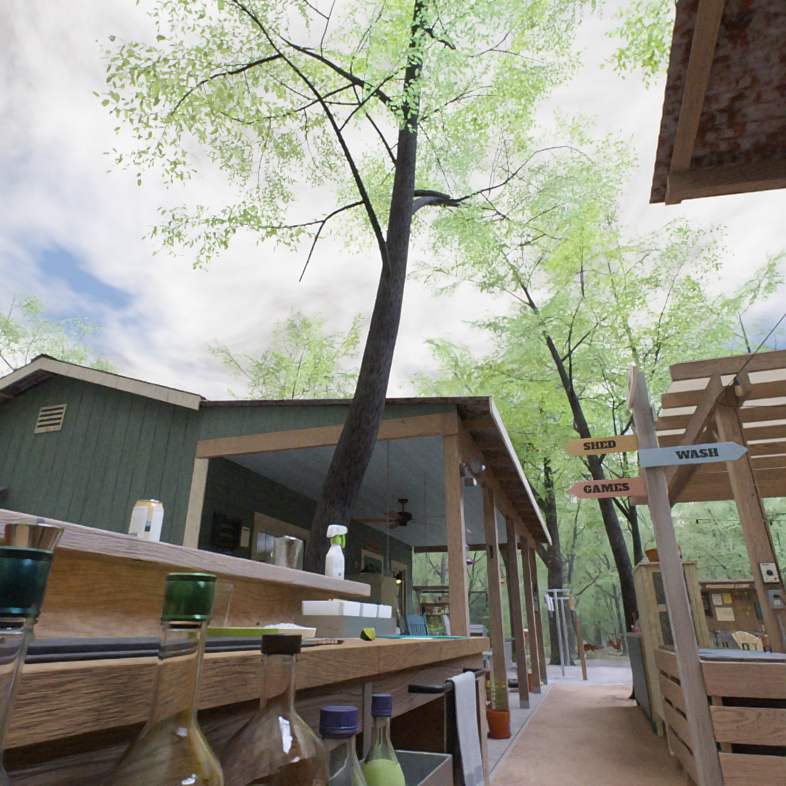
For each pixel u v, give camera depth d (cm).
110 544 86.5
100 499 574.3
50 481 607.3
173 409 587.8
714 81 177.4
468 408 470.2
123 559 89.0
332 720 55.3
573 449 320.6
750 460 410.4
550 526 1712.8
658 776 380.4
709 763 242.1
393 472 622.2
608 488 306.4
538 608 1053.6
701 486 786.3
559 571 1654.4
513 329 1065.7
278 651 46.3
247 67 389.0
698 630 469.0
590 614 2905.9
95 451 601.9
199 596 36.5
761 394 463.2
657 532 282.4
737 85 176.5
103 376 596.3
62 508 587.1
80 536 81.5
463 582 408.7
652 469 294.3
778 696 241.1
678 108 187.4
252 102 414.7
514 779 370.2
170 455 565.5
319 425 496.1
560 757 434.9
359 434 419.1
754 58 168.6
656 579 493.1
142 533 120.0
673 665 344.1
